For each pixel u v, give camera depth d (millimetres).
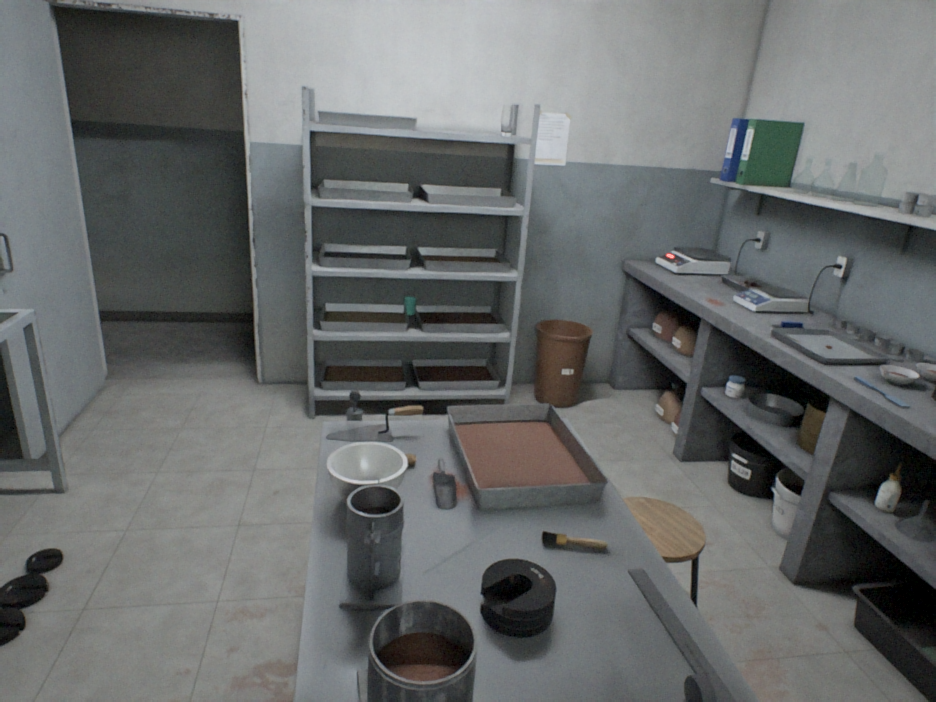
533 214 3930
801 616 2410
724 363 3276
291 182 3630
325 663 1099
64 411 3316
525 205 3393
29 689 1894
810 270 3342
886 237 2866
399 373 3950
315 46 3396
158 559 2461
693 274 3849
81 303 3515
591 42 3615
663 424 3900
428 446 1840
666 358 3686
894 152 2826
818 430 2642
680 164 3965
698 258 3788
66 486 2834
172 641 2097
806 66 3380
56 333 3222
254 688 1951
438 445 1849
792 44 3489
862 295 2999
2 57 2714
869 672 2177
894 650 2192
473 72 3572
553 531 1499
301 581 2401
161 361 4280
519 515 1550
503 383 3953
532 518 1542
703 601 2450
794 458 2638
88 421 3441
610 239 4073
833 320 2968
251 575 2413
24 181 2901
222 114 4560
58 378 3246
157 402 3709
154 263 4861
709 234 4173
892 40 2840
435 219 3842
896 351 2634
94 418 3477
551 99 3695
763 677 2125
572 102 3720
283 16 3320
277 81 3428
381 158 3662
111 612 2195
